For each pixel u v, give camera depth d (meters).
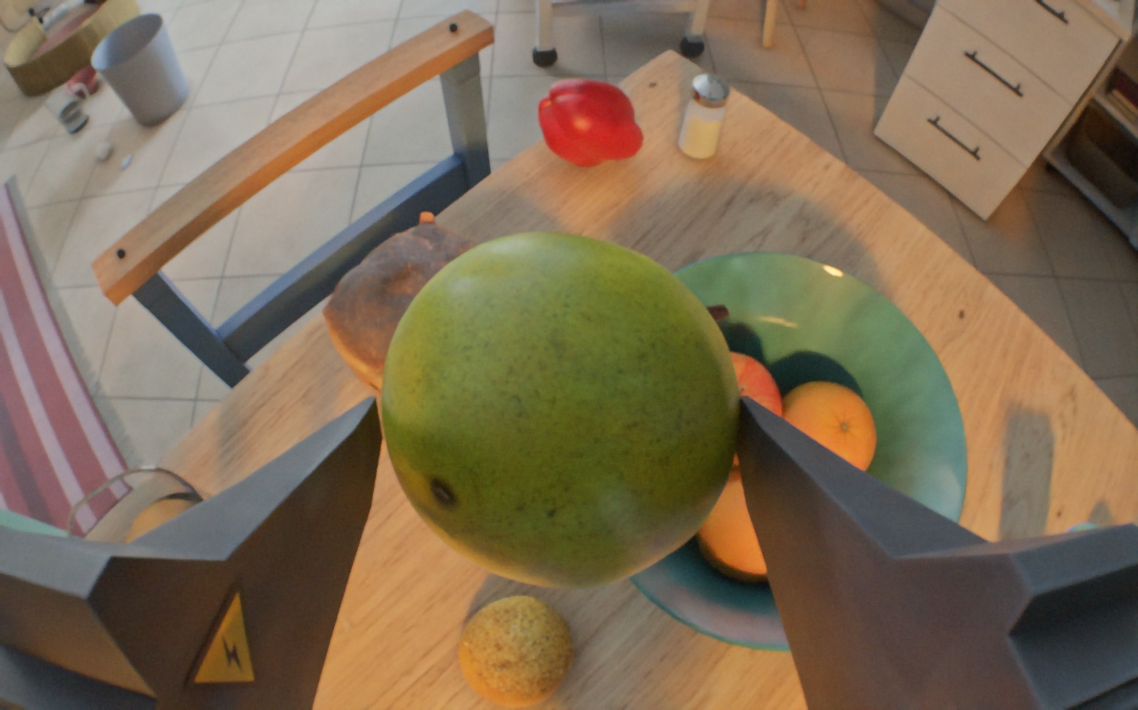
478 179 0.705
